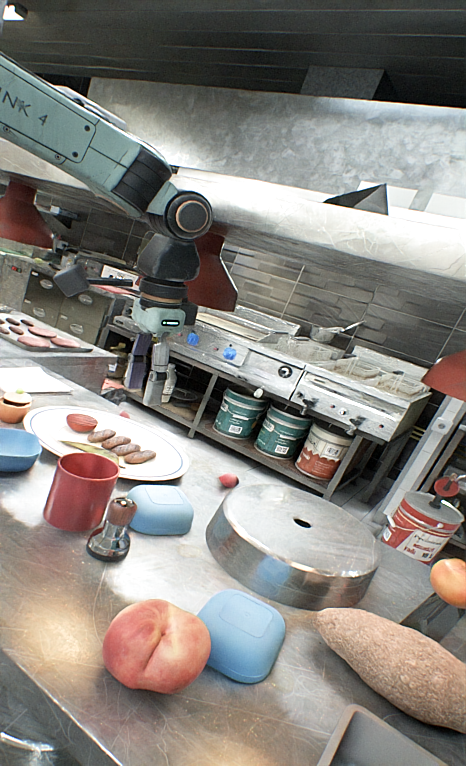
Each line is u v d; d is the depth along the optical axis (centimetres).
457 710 45.1
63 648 44.7
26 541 57.8
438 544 229.1
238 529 63.5
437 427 255.8
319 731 44.0
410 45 247.2
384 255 37.3
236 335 316.2
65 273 41.4
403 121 225.0
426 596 71.6
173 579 58.9
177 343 327.0
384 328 335.7
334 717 45.9
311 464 291.6
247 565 61.4
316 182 249.0
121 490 76.3
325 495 282.3
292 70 314.7
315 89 299.5
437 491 233.1
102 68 418.6
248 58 316.2
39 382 111.1
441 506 240.7
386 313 334.1
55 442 82.6
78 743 38.5
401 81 286.8
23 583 51.1
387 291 332.1
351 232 38.4
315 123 246.4
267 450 306.4
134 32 328.2
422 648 48.8
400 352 331.9
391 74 282.1
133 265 446.2
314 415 281.8
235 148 270.9
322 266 63.7
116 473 64.8
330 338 329.9
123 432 97.7
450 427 252.6
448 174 217.5
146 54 359.5
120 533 58.4
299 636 55.4
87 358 157.7
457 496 321.1
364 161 235.7
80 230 476.8
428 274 36.3
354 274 60.7
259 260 380.0
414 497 242.6
